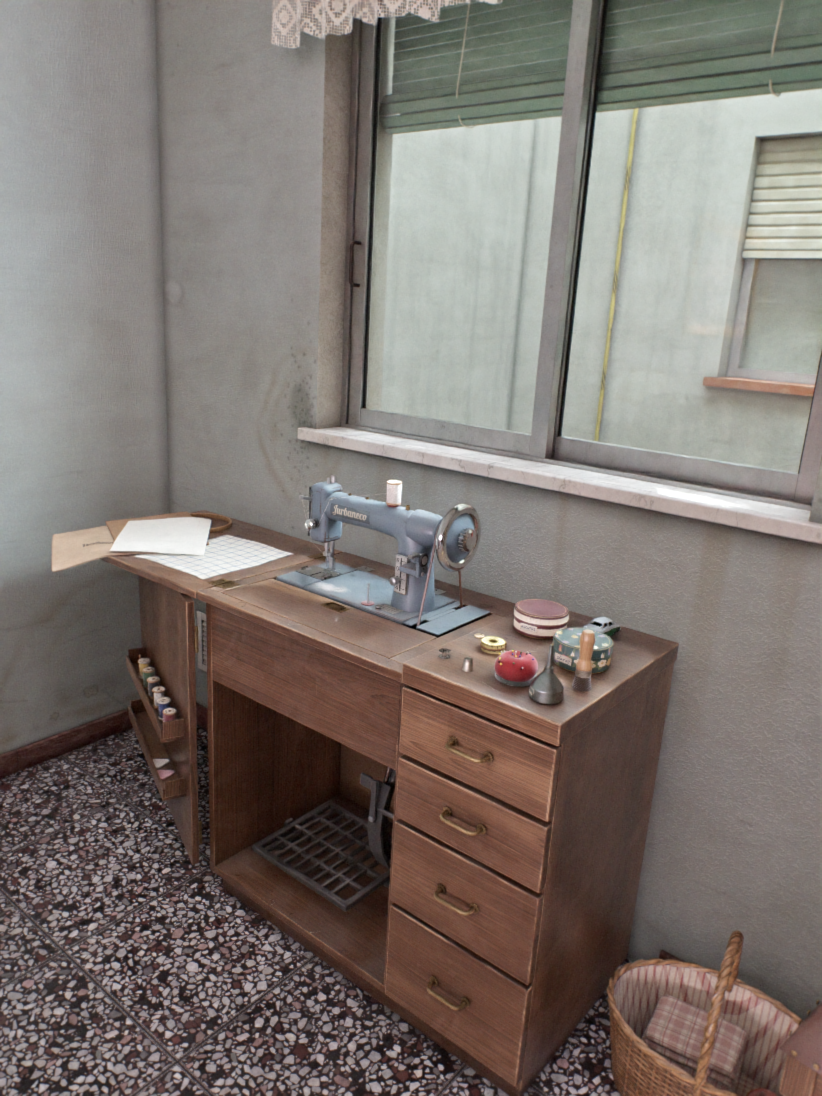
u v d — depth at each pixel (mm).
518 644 1504
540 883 1304
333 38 1905
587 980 1591
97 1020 1605
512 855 1327
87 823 2195
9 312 2114
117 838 2142
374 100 1961
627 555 1652
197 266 2318
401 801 1467
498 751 1305
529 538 1791
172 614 1881
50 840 2119
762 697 1533
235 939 1827
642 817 1629
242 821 1979
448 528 1556
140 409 2468
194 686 1804
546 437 1828
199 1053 1548
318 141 1957
